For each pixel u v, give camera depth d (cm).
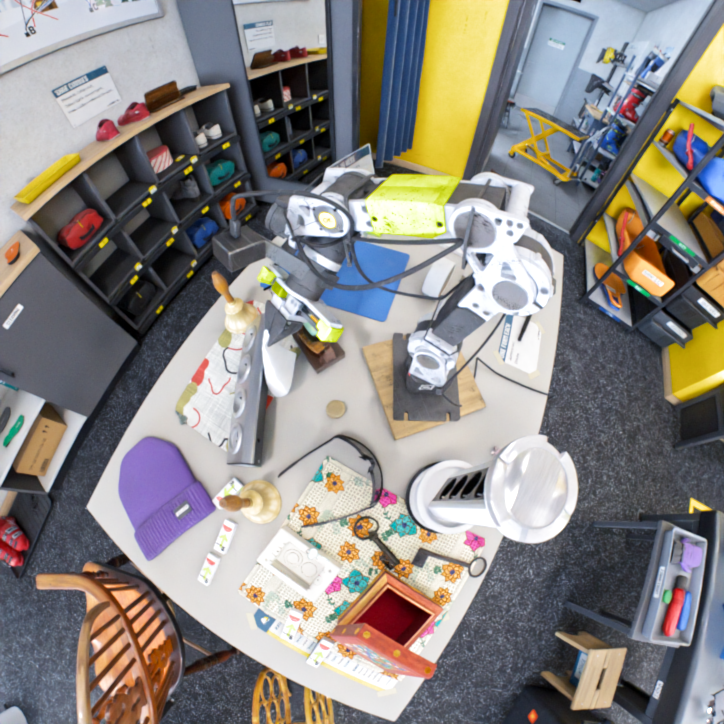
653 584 54.8
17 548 75.9
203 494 44.6
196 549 41.7
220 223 164.0
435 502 38.1
